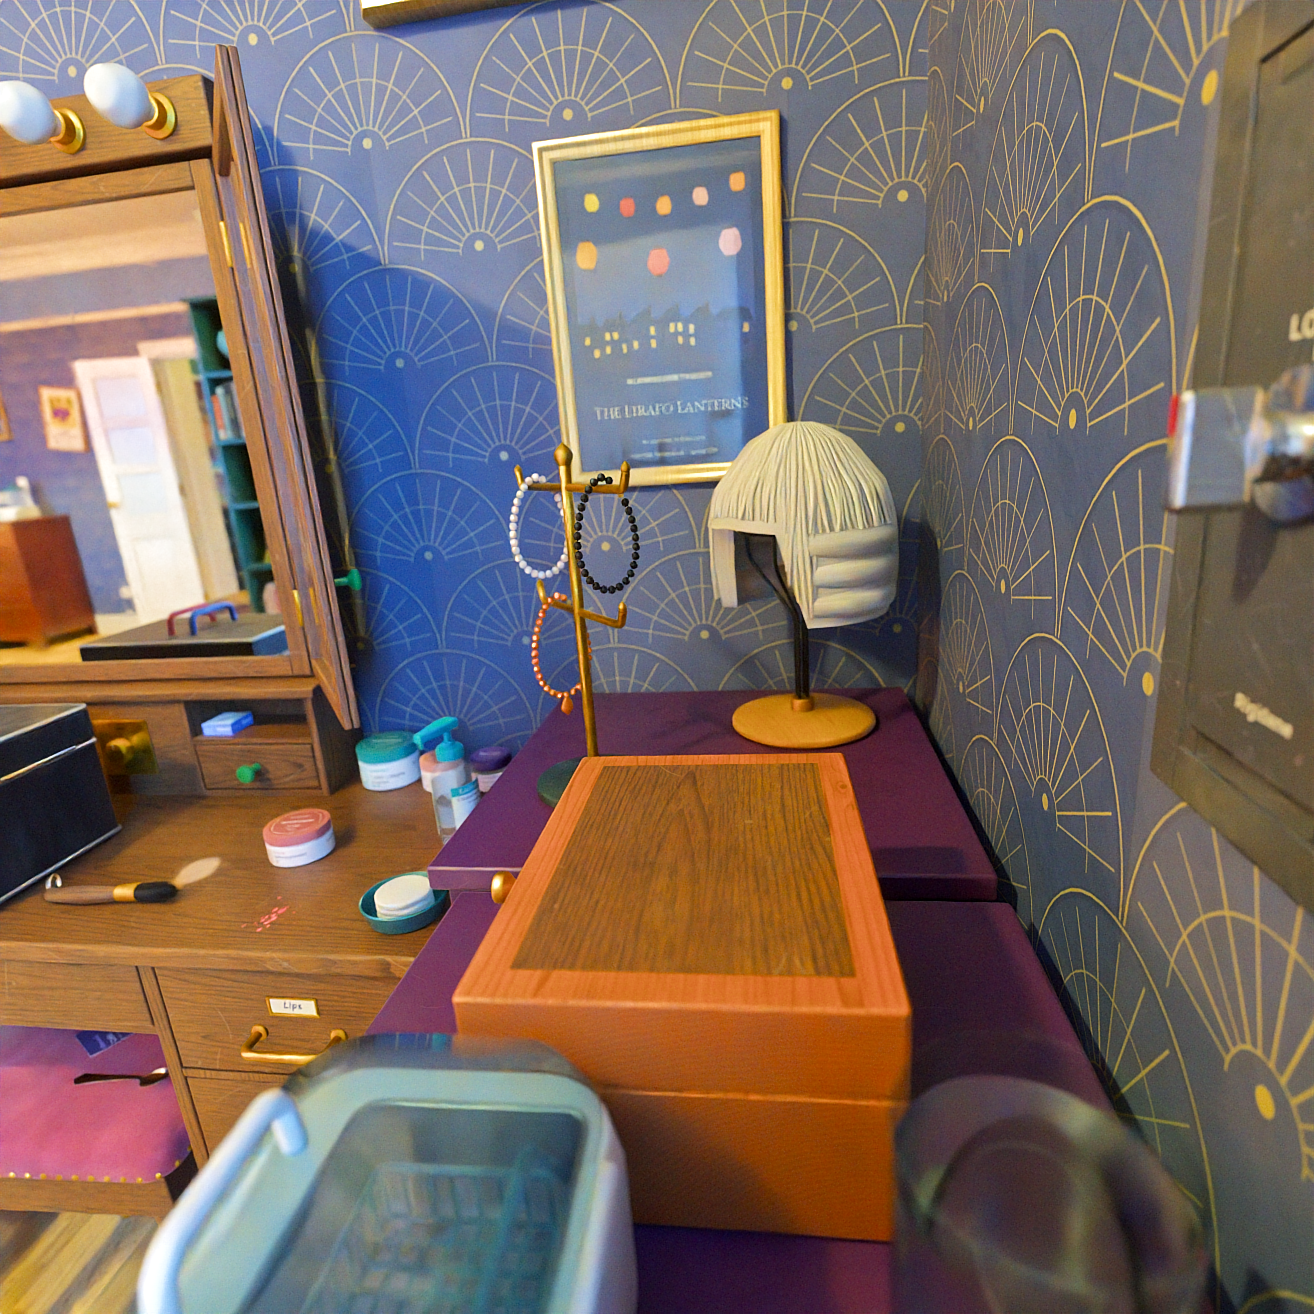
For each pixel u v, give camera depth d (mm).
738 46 900
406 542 1130
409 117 972
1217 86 319
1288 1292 294
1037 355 547
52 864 935
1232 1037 328
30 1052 1060
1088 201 452
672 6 898
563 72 933
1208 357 324
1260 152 279
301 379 1085
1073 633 496
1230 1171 332
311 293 1050
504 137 962
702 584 1084
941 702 910
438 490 1101
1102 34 425
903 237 931
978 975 500
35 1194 948
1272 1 275
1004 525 639
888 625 1063
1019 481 596
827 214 935
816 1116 320
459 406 1064
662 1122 331
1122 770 429
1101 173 433
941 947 529
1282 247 269
